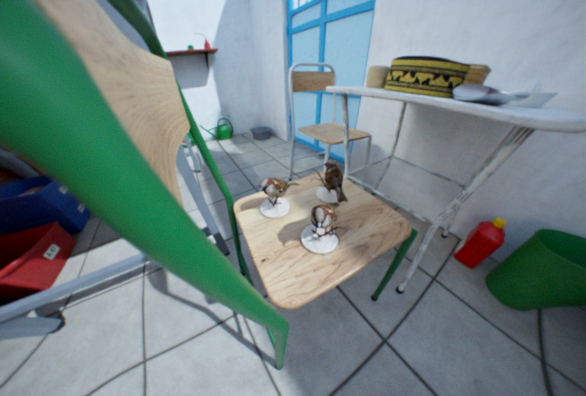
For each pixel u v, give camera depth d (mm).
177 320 569
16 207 681
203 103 2077
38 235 722
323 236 347
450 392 376
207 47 1673
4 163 797
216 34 1737
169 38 1520
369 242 338
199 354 485
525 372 398
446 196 855
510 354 427
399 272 723
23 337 479
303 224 385
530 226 567
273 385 429
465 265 709
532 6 418
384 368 448
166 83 213
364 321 573
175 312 593
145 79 138
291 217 405
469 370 408
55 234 718
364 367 456
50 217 775
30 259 584
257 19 1713
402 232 356
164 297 638
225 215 1062
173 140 201
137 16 125
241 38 1898
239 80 2167
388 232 358
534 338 454
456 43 579
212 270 71
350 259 308
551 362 415
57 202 791
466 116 659
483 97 283
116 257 783
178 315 585
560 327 477
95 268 716
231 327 564
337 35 1106
